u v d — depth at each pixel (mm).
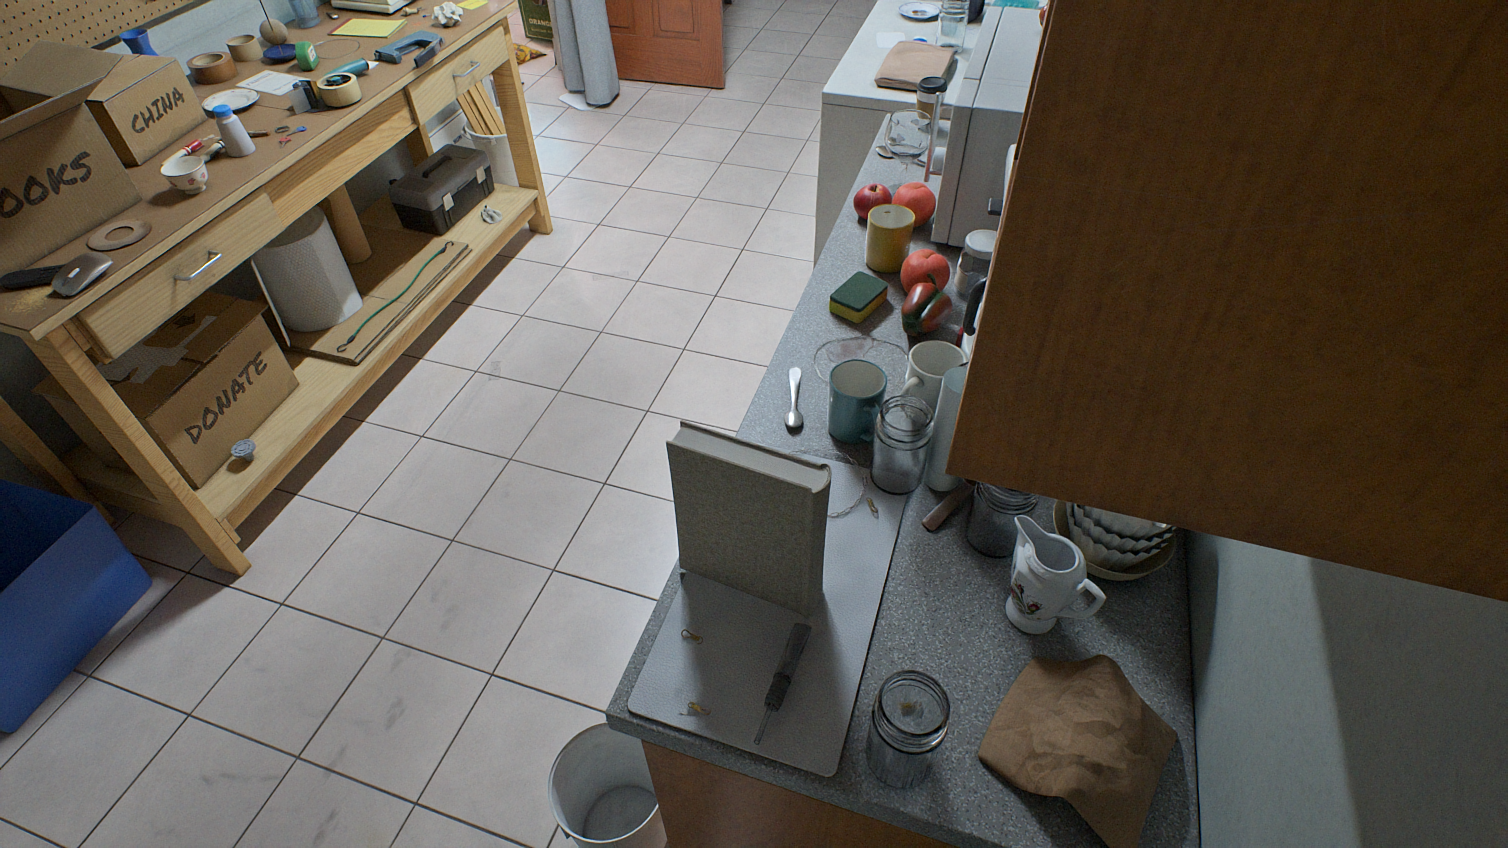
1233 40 277
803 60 4398
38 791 1766
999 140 1342
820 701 905
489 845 1667
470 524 2248
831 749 868
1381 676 569
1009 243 356
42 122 1606
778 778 868
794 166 3595
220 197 1823
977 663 937
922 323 1294
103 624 2015
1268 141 295
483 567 2147
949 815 822
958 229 1477
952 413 1008
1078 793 776
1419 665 530
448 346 2788
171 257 1748
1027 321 380
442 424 2524
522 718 1854
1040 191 336
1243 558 857
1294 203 307
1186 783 838
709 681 925
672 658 946
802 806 901
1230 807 756
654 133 3849
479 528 2237
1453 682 495
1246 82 285
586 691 1896
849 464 1149
